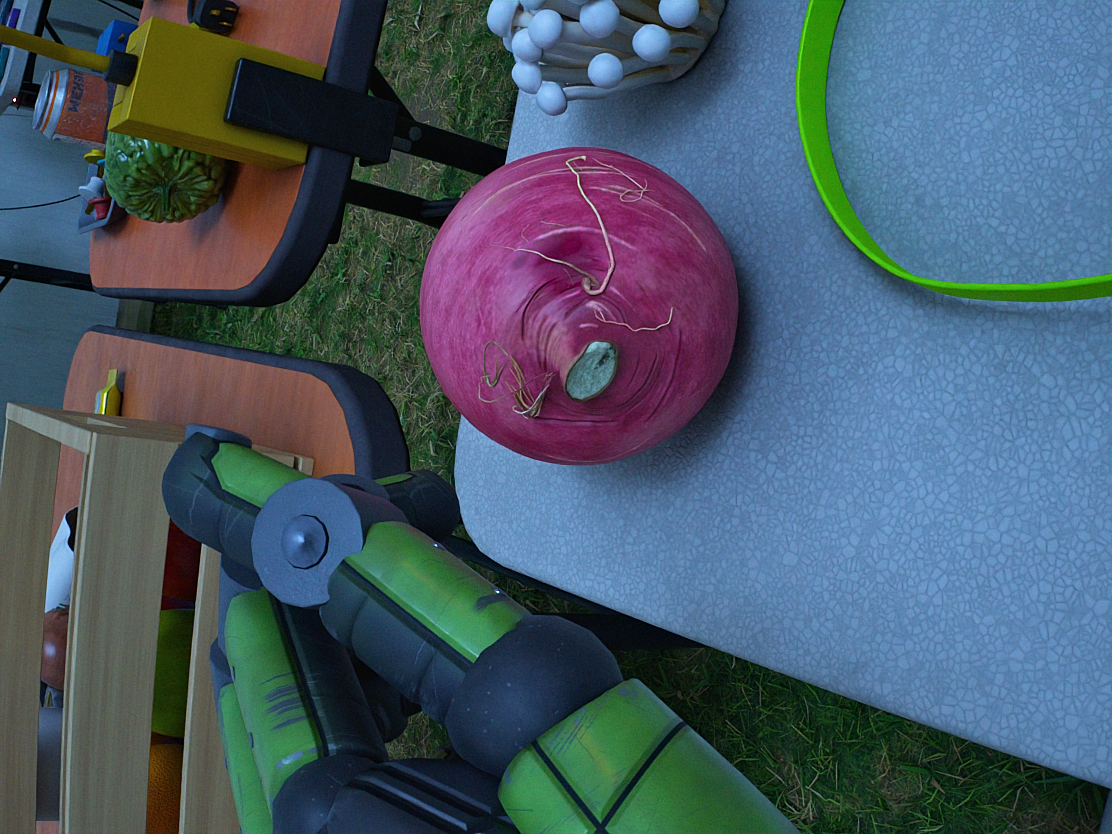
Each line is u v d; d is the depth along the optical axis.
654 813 0.107
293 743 0.124
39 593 0.740
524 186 0.288
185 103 0.571
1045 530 0.243
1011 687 0.245
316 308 2.310
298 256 0.646
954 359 0.270
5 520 0.721
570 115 0.418
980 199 0.268
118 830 0.502
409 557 0.128
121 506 0.497
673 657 1.346
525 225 0.280
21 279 2.894
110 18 3.112
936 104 0.281
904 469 0.279
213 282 0.730
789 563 0.307
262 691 0.132
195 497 0.139
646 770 0.111
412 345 1.955
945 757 1.016
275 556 0.133
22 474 0.727
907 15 0.291
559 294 0.278
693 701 1.308
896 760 1.063
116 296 0.982
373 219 2.146
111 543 0.495
